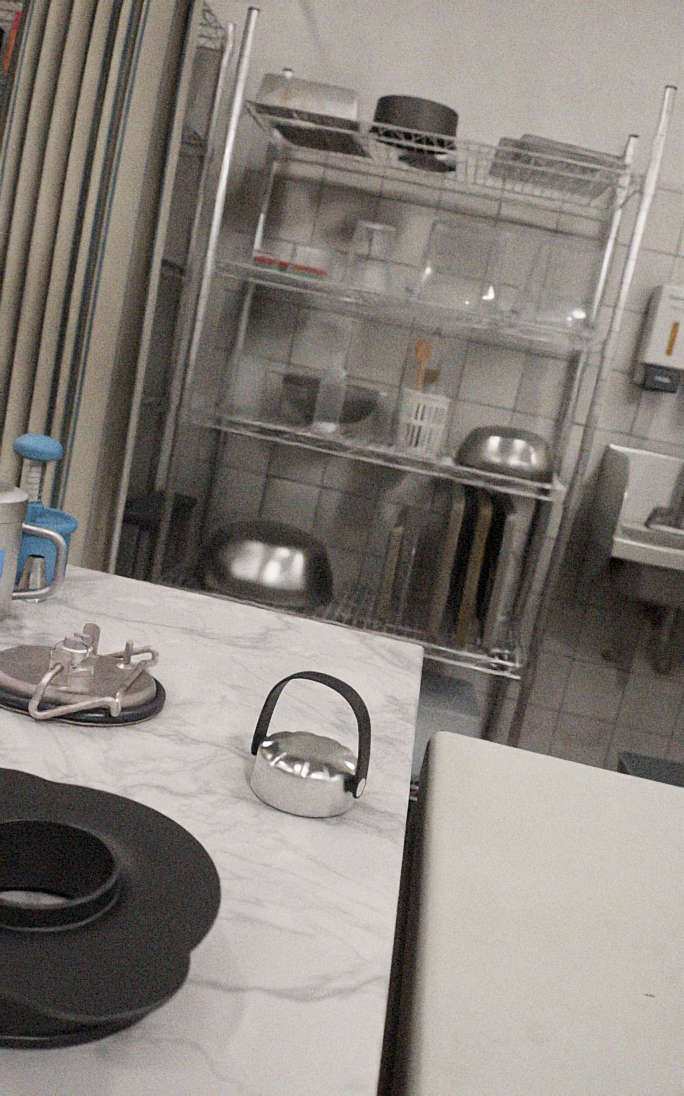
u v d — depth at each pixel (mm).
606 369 2021
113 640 706
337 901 432
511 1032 420
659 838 649
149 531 2218
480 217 2467
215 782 520
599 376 2028
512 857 581
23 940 314
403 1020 447
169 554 2612
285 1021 347
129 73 1831
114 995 296
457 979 451
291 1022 347
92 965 308
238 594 2230
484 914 512
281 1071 322
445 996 436
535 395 2521
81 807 404
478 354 2520
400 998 530
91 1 1808
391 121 2040
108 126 1823
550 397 2517
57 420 1920
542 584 2597
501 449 2121
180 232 2557
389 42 2422
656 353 2379
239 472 2642
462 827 606
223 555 2265
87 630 622
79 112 1819
